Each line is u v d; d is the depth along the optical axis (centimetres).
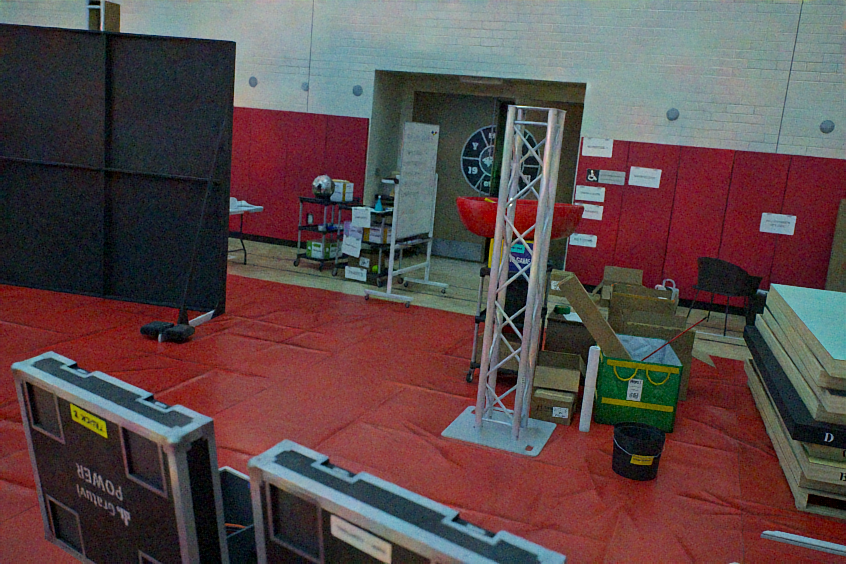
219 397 513.2
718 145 919.1
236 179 1150.9
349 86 1072.4
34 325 636.6
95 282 753.1
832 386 414.2
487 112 1115.3
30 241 759.4
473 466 442.0
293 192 1120.7
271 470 175.1
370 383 568.3
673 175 935.8
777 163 894.5
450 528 154.8
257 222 1149.2
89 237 746.1
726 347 774.6
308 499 168.7
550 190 476.2
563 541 368.0
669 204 942.3
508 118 454.7
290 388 542.4
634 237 962.5
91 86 719.0
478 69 1005.9
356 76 1066.6
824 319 502.5
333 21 1066.5
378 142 1102.9
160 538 204.2
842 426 414.5
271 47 1105.4
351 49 1063.3
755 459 490.9
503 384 593.9
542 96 1084.1
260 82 1119.8
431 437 478.3
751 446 512.6
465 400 550.4
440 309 826.2
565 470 448.0
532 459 459.2
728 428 542.6
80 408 210.4
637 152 946.4
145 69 705.8
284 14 1090.7
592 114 964.2
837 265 868.3
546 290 630.7
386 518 157.9
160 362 572.7
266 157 1127.7
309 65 1088.7
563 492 419.6
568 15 956.9
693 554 367.2
